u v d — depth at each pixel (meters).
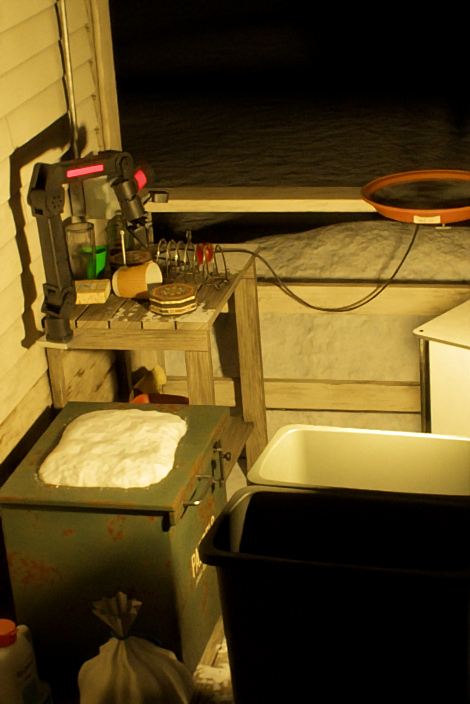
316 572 2.686
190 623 3.807
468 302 3.821
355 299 4.734
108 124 4.668
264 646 2.802
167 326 4.122
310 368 5.040
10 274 3.985
